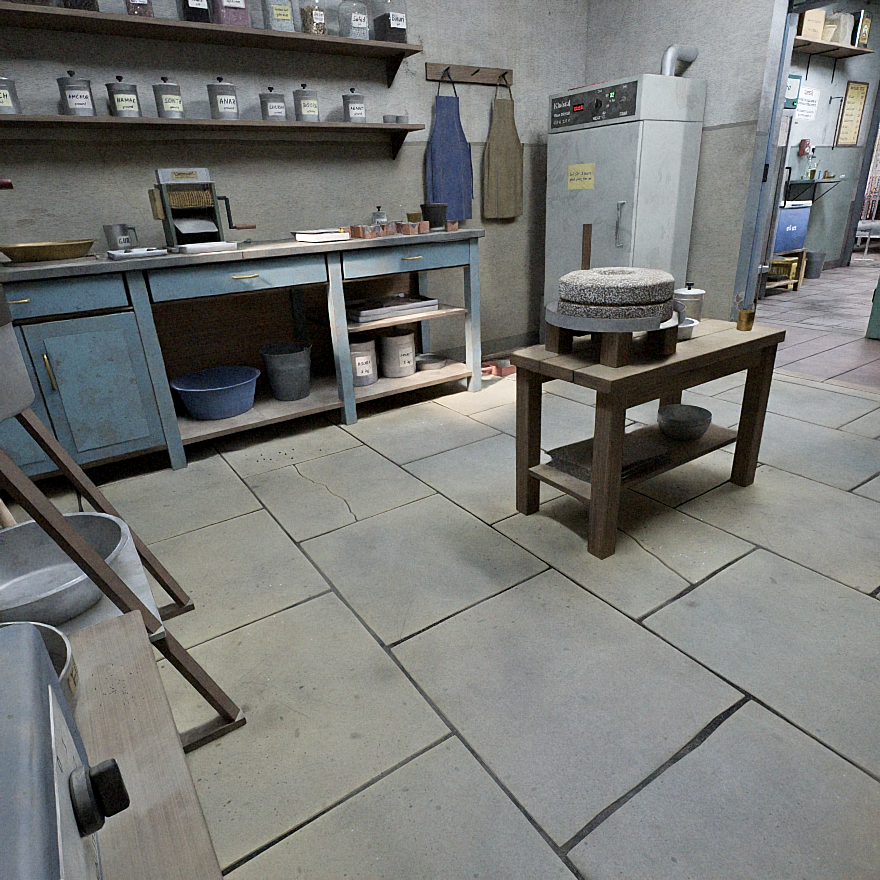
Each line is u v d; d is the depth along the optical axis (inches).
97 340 84.83
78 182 97.59
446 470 92.78
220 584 67.56
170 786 19.79
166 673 54.97
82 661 25.51
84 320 83.32
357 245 102.24
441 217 116.10
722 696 49.60
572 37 143.05
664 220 127.80
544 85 142.60
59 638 24.47
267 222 116.15
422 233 113.21
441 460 96.37
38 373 82.11
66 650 24.46
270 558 72.07
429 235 109.53
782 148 189.99
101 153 98.17
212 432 99.11
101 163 98.57
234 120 99.95
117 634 27.03
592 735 46.63
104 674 24.73
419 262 111.22
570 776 43.46
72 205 98.04
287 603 63.81
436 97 125.83
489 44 131.44
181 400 115.51
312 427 113.23
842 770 42.92
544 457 95.72
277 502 85.43
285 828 40.82
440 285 142.79
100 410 87.71
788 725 46.65
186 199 93.94
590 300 62.84
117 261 83.38
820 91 230.15
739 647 54.74
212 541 76.31
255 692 52.33
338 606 62.95
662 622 58.35
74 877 12.72
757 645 54.87
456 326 149.02
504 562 68.99
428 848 39.12
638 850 38.41
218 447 106.08
